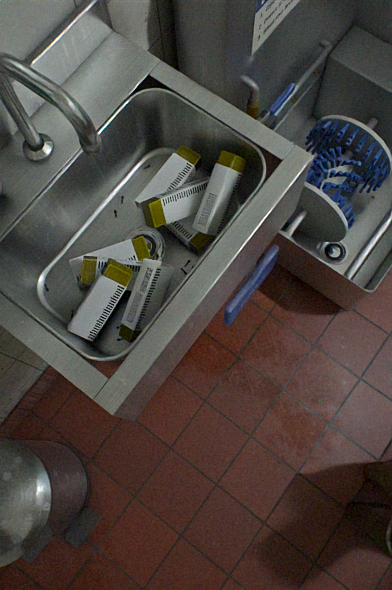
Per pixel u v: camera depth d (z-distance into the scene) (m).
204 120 0.740
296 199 0.811
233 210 0.822
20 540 1.044
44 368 1.404
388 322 1.537
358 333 1.529
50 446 1.296
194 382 1.497
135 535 1.387
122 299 0.784
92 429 1.465
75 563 1.371
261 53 1.007
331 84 1.493
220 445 1.448
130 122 0.770
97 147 0.549
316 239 1.514
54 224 0.756
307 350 1.518
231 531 1.387
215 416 1.470
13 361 1.210
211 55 0.902
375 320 1.539
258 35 0.938
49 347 0.640
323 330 1.533
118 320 0.775
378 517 1.125
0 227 0.685
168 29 0.919
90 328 0.737
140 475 1.429
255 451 1.442
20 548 1.046
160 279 0.722
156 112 0.781
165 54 0.961
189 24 0.871
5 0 0.598
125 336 0.732
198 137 0.783
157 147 0.849
